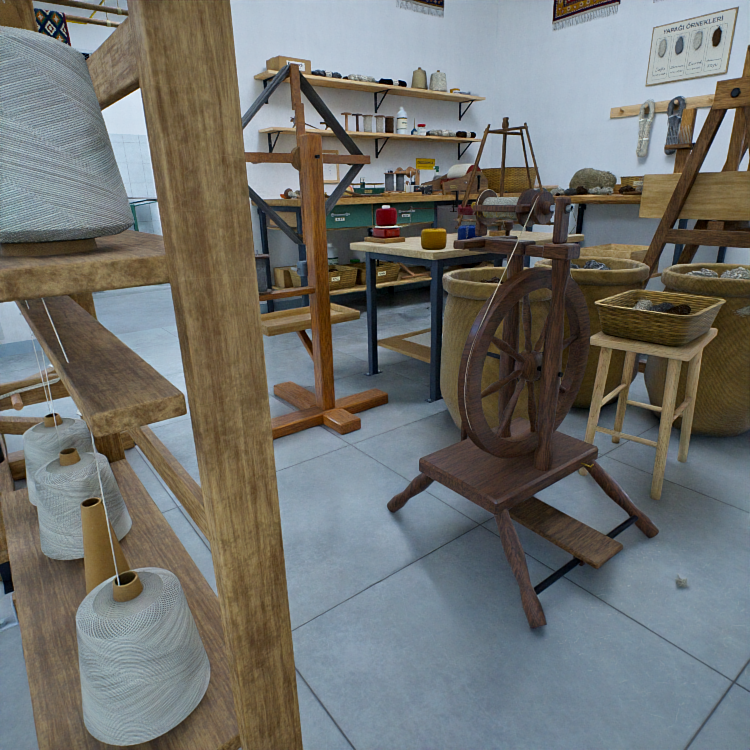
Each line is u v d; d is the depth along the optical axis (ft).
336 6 11.842
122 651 1.652
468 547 4.247
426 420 6.597
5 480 4.952
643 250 8.257
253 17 10.821
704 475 5.222
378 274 12.353
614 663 3.189
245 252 1.287
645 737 2.759
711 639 3.343
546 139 14.418
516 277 3.643
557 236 3.486
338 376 8.229
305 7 11.422
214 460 1.379
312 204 5.749
